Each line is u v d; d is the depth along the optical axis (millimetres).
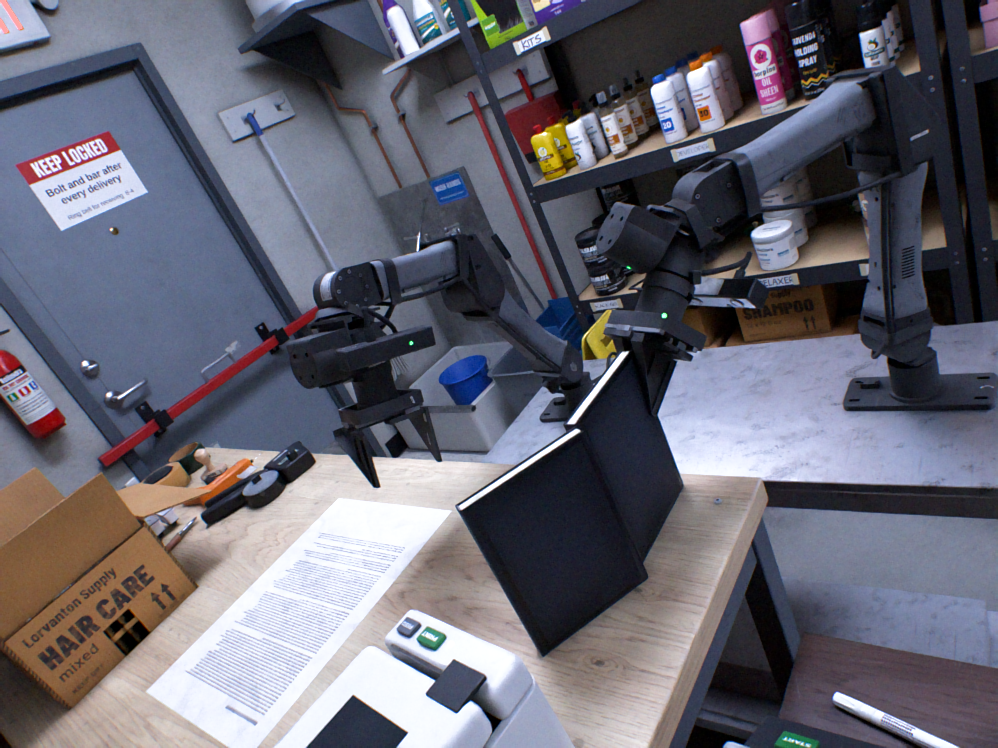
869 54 1518
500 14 1938
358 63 2891
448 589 859
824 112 733
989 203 1734
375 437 3240
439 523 1000
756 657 1310
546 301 3098
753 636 1353
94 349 2375
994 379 880
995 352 940
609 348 2149
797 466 912
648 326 737
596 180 2060
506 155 2752
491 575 847
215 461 1664
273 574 1072
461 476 1094
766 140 744
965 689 636
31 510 1222
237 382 2782
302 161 3009
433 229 3223
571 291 2367
